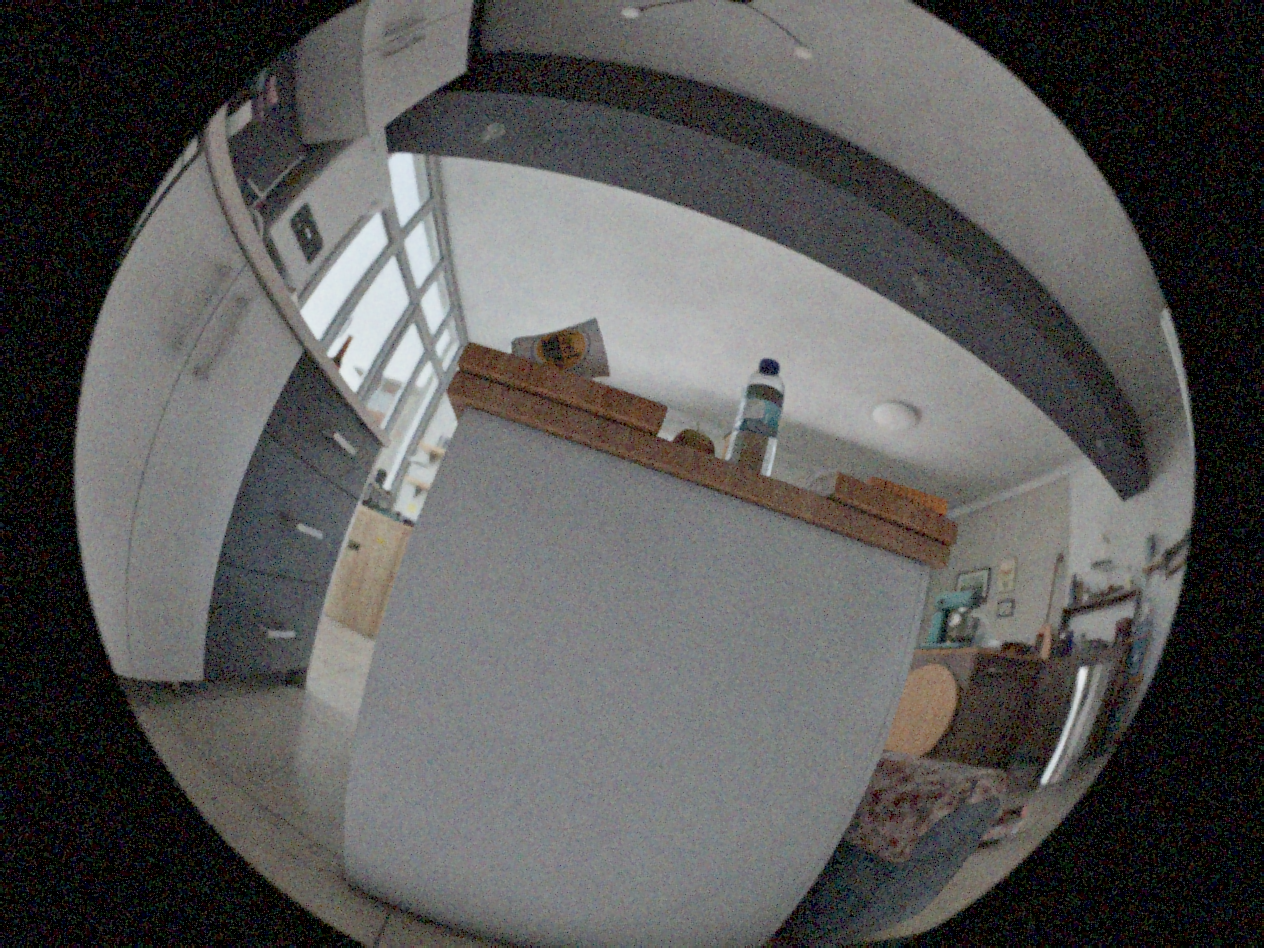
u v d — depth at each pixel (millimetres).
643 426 551
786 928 410
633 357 3819
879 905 318
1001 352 1628
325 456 1032
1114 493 2061
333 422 1023
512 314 3672
